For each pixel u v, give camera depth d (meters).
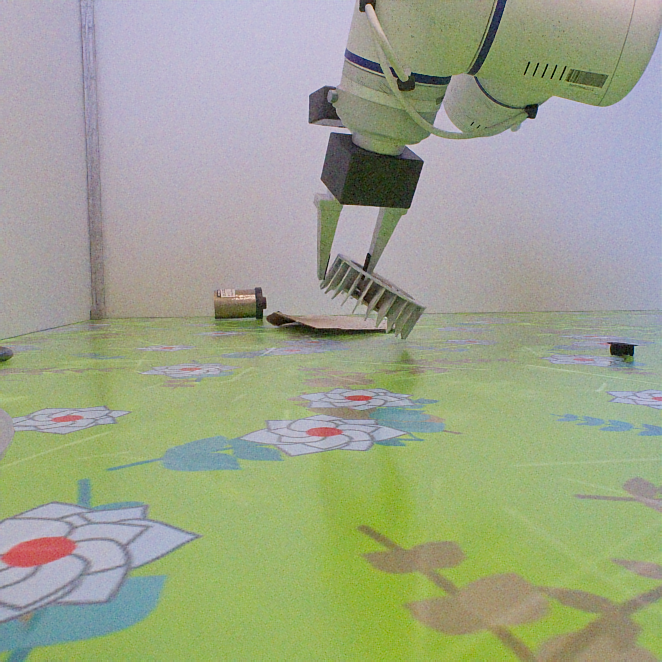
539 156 1.302
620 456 0.252
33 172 0.907
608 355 0.578
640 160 1.327
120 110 1.201
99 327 0.983
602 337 0.751
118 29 1.189
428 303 1.300
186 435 0.293
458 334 0.807
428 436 0.287
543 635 0.127
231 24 1.211
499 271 1.311
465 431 0.296
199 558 0.163
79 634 0.128
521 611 0.136
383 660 0.119
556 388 0.408
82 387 0.428
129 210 1.217
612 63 0.506
